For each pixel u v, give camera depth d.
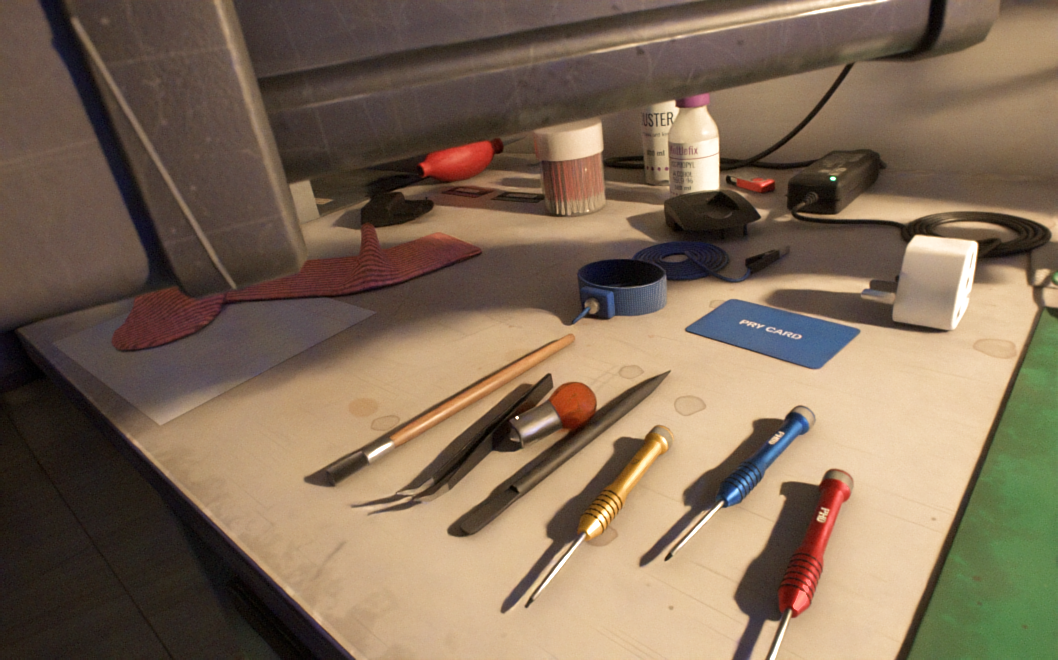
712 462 0.283
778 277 0.442
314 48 0.080
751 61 0.103
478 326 0.441
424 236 0.627
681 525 0.252
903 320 0.358
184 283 0.076
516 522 0.267
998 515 0.231
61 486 1.709
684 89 0.102
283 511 0.295
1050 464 0.249
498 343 0.414
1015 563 0.212
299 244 0.080
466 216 0.687
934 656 0.188
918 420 0.287
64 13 0.063
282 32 0.078
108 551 1.446
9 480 1.772
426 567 0.252
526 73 0.091
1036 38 0.512
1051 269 0.390
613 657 0.206
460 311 0.468
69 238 0.071
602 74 0.095
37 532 1.545
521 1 0.087
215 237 0.075
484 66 0.089
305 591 0.250
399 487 0.299
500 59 0.090
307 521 0.286
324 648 0.238
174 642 1.191
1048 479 0.242
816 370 0.334
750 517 0.251
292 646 0.362
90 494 1.657
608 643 0.211
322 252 0.648
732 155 0.729
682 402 0.327
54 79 0.065
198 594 1.291
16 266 0.070
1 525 1.591
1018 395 0.289
